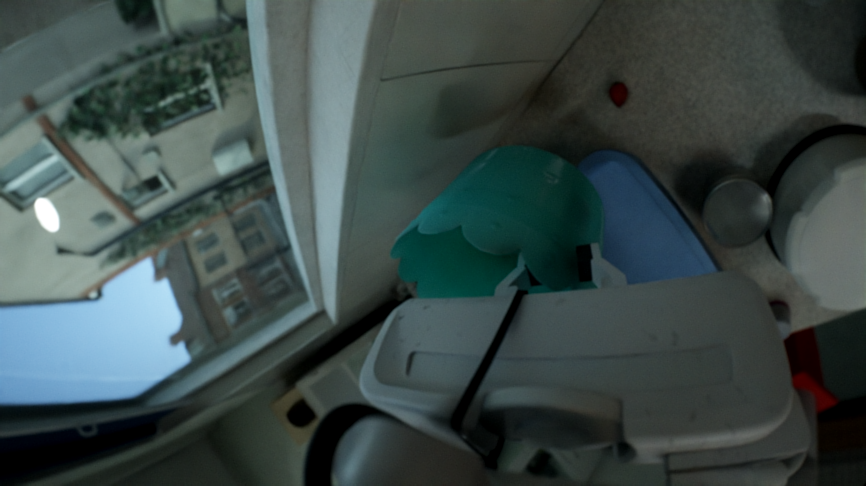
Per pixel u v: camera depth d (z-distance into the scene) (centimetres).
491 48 20.0
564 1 19.2
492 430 10.4
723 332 6.5
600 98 29.2
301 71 19.5
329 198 29.3
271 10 13.5
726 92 17.3
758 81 14.0
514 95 31.8
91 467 31.2
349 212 29.6
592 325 10.1
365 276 65.4
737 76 15.6
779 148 14.6
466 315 14.0
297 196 34.1
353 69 14.7
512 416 8.6
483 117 31.7
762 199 15.5
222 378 82.7
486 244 16.1
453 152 35.3
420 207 47.1
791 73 10.8
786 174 14.0
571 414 7.2
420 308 16.0
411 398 10.1
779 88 12.4
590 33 25.8
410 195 38.5
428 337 13.9
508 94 30.4
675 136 23.9
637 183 30.0
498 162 22.3
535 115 37.6
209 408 79.0
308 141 26.5
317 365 199.2
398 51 14.6
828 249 9.5
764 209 15.6
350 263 46.9
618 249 36.1
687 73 19.7
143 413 44.3
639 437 5.9
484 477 5.5
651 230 30.8
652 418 6.0
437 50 16.6
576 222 18.2
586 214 19.2
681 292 8.8
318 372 146.8
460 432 8.4
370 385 11.6
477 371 10.0
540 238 16.6
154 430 59.5
